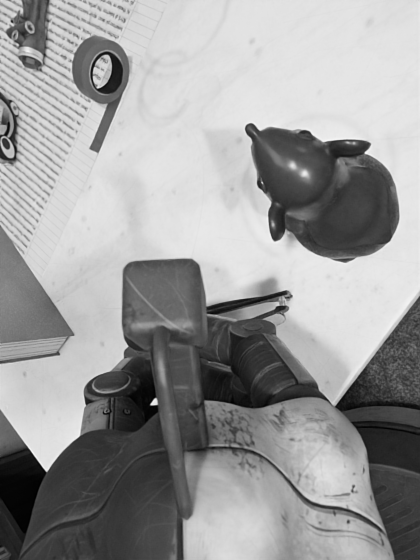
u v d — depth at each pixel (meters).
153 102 0.362
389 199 0.230
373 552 0.114
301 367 0.168
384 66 0.268
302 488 0.119
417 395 0.936
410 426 0.759
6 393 0.459
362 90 0.275
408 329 0.947
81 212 0.404
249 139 0.315
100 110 0.392
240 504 0.100
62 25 0.420
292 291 0.297
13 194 0.456
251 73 0.315
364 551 0.114
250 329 0.202
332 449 0.122
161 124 0.357
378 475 0.693
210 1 0.334
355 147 0.188
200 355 0.219
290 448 0.122
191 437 0.110
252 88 0.315
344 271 0.279
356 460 0.125
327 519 0.117
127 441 0.134
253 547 0.097
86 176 0.401
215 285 0.329
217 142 0.329
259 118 0.312
